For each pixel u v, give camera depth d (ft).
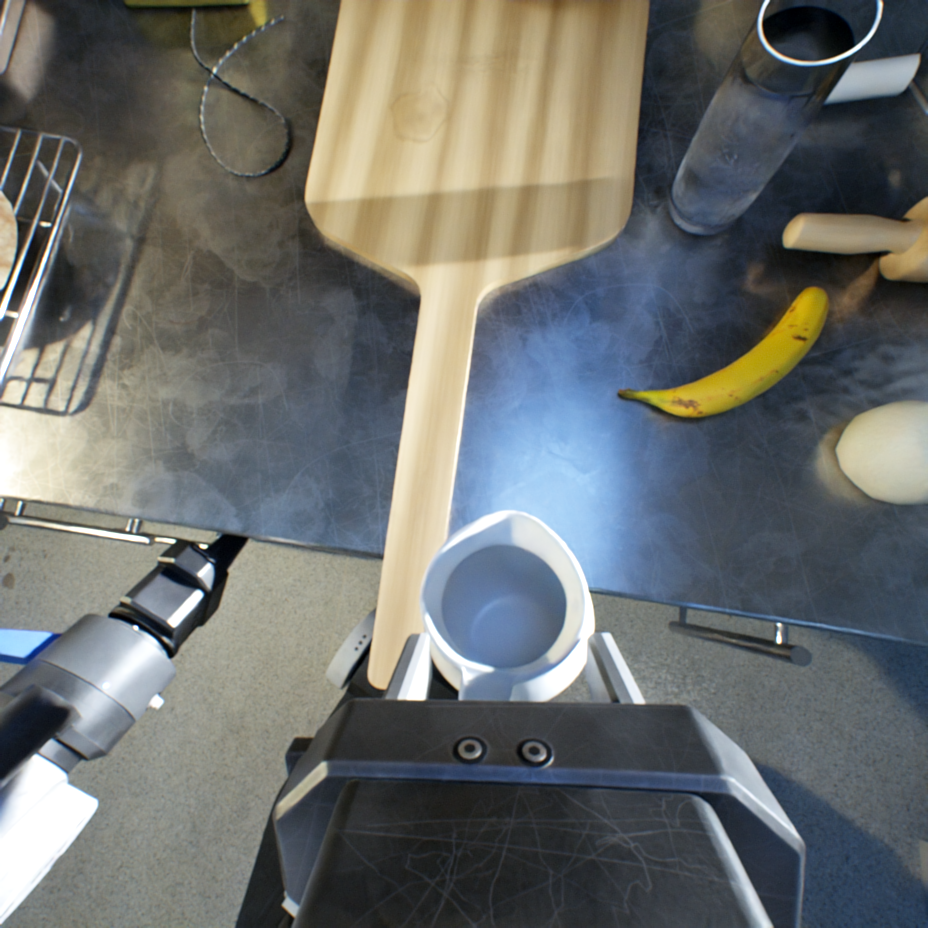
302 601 4.216
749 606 1.194
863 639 3.838
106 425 1.424
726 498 1.251
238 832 3.879
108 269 1.534
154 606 1.290
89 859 3.928
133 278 1.521
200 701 4.106
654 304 1.376
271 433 1.381
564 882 0.287
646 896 0.279
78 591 4.382
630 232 1.428
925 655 3.791
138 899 3.844
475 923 0.270
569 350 1.366
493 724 0.399
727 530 1.234
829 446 1.259
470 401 1.356
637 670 3.905
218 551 1.560
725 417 1.294
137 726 4.103
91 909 3.858
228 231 1.532
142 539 2.479
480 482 1.307
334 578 4.237
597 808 0.330
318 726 3.995
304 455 1.360
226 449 1.381
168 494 1.366
